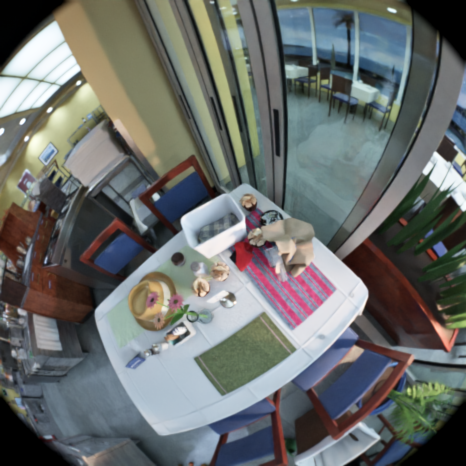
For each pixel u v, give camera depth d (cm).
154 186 85.3
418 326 46.6
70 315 116.1
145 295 57.8
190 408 40.0
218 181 168.7
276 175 76.5
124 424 67.1
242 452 25.4
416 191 40.2
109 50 35.1
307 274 59.3
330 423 23.7
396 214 52.9
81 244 111.2
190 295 65.0
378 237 68.9
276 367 45.5
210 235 72.6
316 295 54.8
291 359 45.8
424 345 40.6
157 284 62.7
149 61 58.4
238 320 57.0
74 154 72.1
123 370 50.5
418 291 47.9
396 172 26.8
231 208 73.5
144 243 100.5
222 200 68.1
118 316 65.3
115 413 75.2
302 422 59.1
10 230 63.0
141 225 161.3
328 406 33.4
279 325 53.1
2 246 50.4
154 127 98.7
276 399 64.2
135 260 170.1
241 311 58.4
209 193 112.6
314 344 46.5
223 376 46.6
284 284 59.6
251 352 49.8
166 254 76.7
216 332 56.1
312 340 47.5
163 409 39.6
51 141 286.6
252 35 24.6
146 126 94.0
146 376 48.9
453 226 27.2
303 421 59.7
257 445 28.2
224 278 59.9
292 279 59.8
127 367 48.4
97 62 36.5
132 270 164.6
